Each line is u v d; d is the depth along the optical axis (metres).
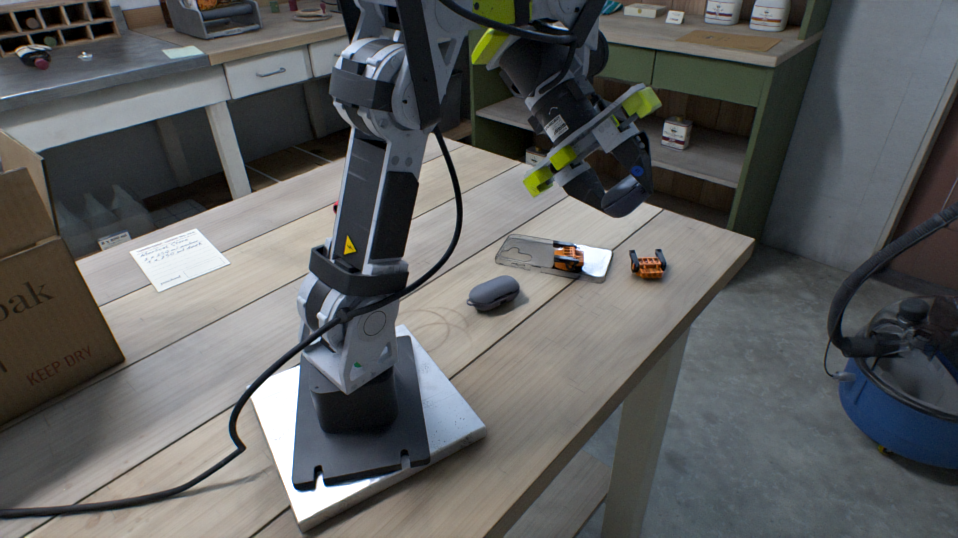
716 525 1.413
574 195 0.619
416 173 0.488
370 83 0.423
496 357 0.675
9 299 0.570
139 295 0.797
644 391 1.024
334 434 0.553
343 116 0.471
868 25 1.908
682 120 2.178
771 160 2.108
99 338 0.652
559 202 0.997
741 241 0.876
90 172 2.375
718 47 1.800
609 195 0.575
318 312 0.492
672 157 2.168
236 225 0.957
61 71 1.752
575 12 0.540
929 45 1.825
